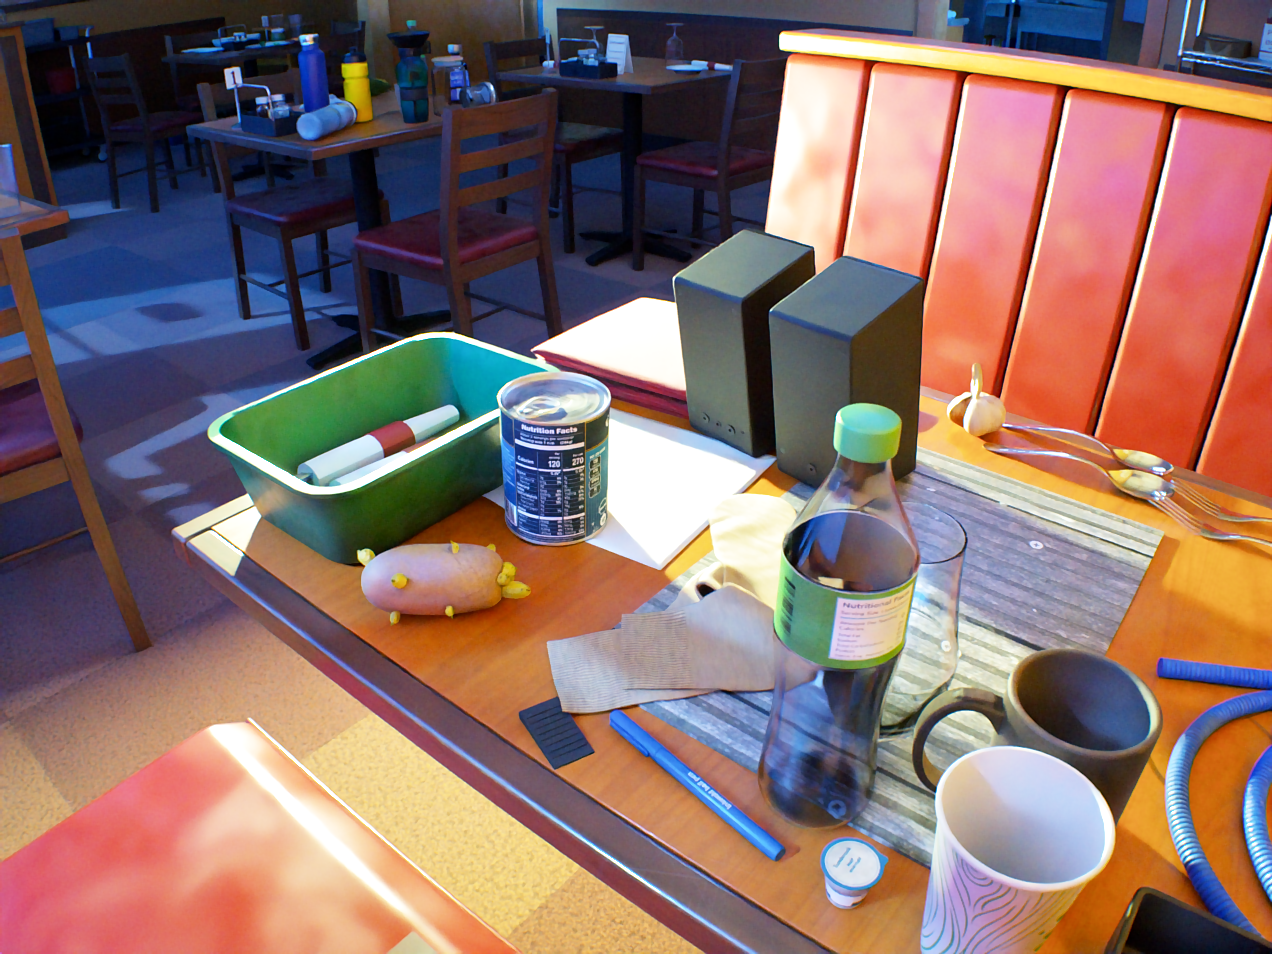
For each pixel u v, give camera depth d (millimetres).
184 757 917
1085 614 665
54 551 2007
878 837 500
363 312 2658
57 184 5475
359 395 861
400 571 646
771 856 487
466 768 561
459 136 2192
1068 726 510
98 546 1618
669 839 504
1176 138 1099
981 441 902
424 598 646
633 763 553
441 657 634
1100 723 494
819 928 454
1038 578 704
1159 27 3689
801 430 786
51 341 3126
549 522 735
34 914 750
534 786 537
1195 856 464
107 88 6337
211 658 1712
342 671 628
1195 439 1188
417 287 3520
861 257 1430
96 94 4492
